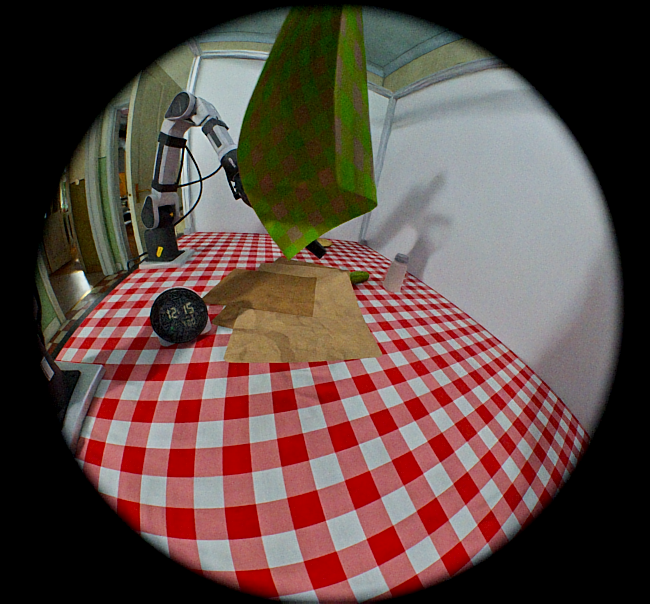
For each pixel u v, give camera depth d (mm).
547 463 122
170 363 200
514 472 129
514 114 234
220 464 128
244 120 74
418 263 663
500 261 382
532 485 105
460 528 91
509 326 366
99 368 142
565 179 185
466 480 133
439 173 522
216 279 405
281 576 60
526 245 313
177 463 114
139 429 123
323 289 421
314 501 118
